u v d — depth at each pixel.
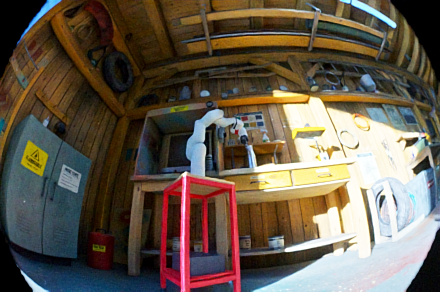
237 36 2.333
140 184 1.392
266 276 1.101
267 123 2.213
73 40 1.227
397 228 0.883
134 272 1.045
